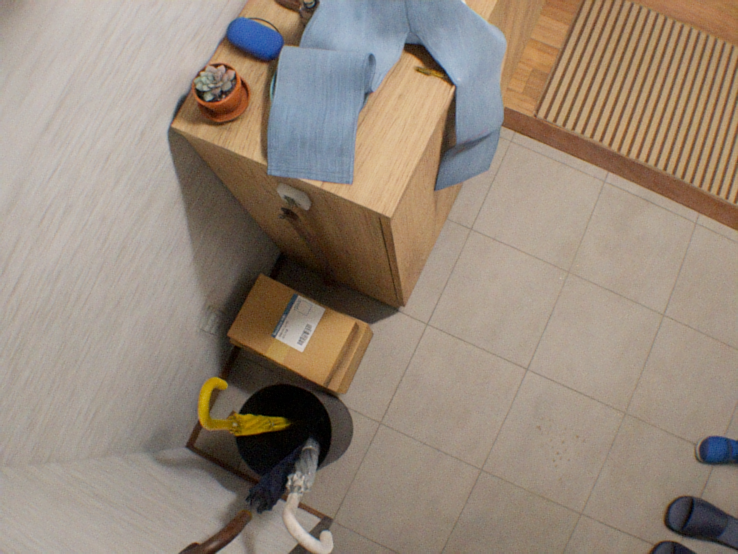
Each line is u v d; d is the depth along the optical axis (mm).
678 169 1859
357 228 1126
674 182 1852
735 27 1949
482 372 1794
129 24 806
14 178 731
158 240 1152
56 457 1101
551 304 1816
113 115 867
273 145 955
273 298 1579
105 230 974
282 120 948
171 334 1380
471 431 1763
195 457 1725
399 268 1316
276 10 1029
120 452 1368
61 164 806
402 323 1842
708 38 1942
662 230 1831
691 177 1851
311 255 1645
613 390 1750
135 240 1075
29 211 783
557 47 1982
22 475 956
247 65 1011
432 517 1723
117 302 1102
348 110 949
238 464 1798
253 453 1473
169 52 924
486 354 1804
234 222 1451
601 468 1710
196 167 1170
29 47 659
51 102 735
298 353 1546
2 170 705
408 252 1342
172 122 1023
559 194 1881
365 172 955
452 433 1766
